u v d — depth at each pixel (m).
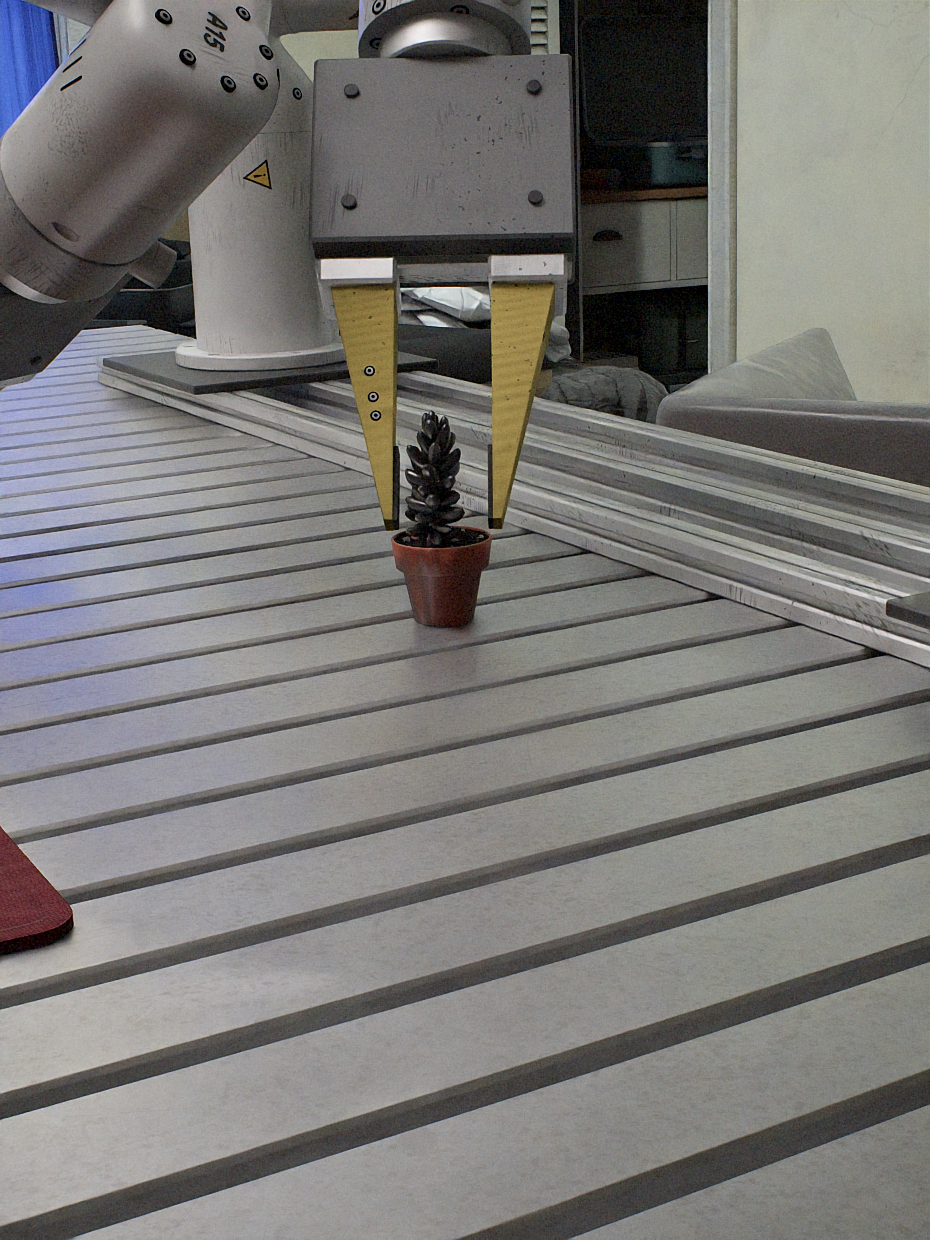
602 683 0.663
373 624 0.757
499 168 0.773
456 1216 0.350
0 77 4.514
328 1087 0.398
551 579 0.807
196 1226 0.349
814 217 3.816
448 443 0.720
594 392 3.089
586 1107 0.387
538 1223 0.350
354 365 0.756
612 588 0.789
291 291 1.272
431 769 0.584
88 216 0.755
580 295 4.921
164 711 0.648
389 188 0.772
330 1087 0.398
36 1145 0.378
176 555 0.871
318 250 0.772
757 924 0.469
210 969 0.454
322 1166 0.368
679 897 0.486
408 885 0.499
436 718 0.632
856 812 0.539
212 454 1.118
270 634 0.737
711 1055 0.406
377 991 0.441
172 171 0.737
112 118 0.721
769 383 2.346
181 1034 0.422
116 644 0.730
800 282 3.889
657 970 0.446
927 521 0.850
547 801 0.555
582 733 0.612
